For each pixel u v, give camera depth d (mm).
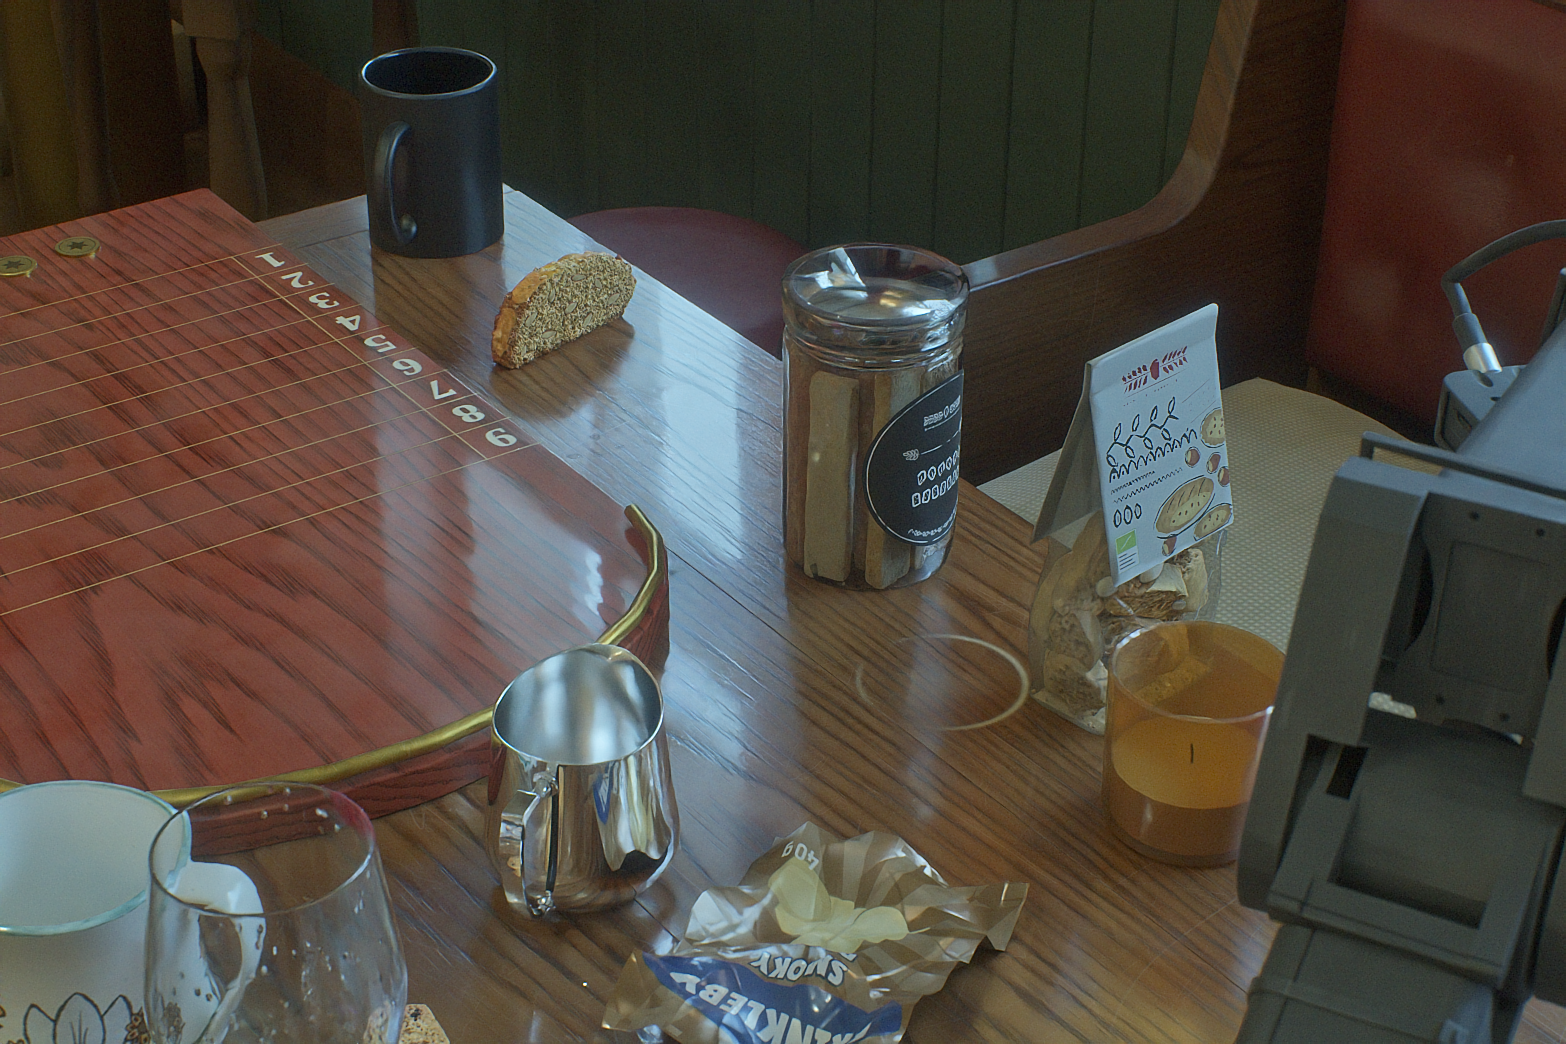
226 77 2347
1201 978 1073
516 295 1503
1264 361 2007
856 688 1244
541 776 1061
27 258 1575
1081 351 1886
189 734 1174
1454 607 679
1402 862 664
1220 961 1082
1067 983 1070
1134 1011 1056
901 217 2531
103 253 1586
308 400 1434
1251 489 1707
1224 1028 1048
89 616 1254
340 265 1622
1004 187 2393
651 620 1256
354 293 1590
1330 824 667
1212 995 1065
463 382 1496
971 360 1825
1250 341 1988
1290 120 1912
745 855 1138
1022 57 2319
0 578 1281
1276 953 660
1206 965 1080
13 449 1387
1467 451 708
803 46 2581
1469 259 1033
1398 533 664
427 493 1352
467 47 3134
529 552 1305
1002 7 2322
